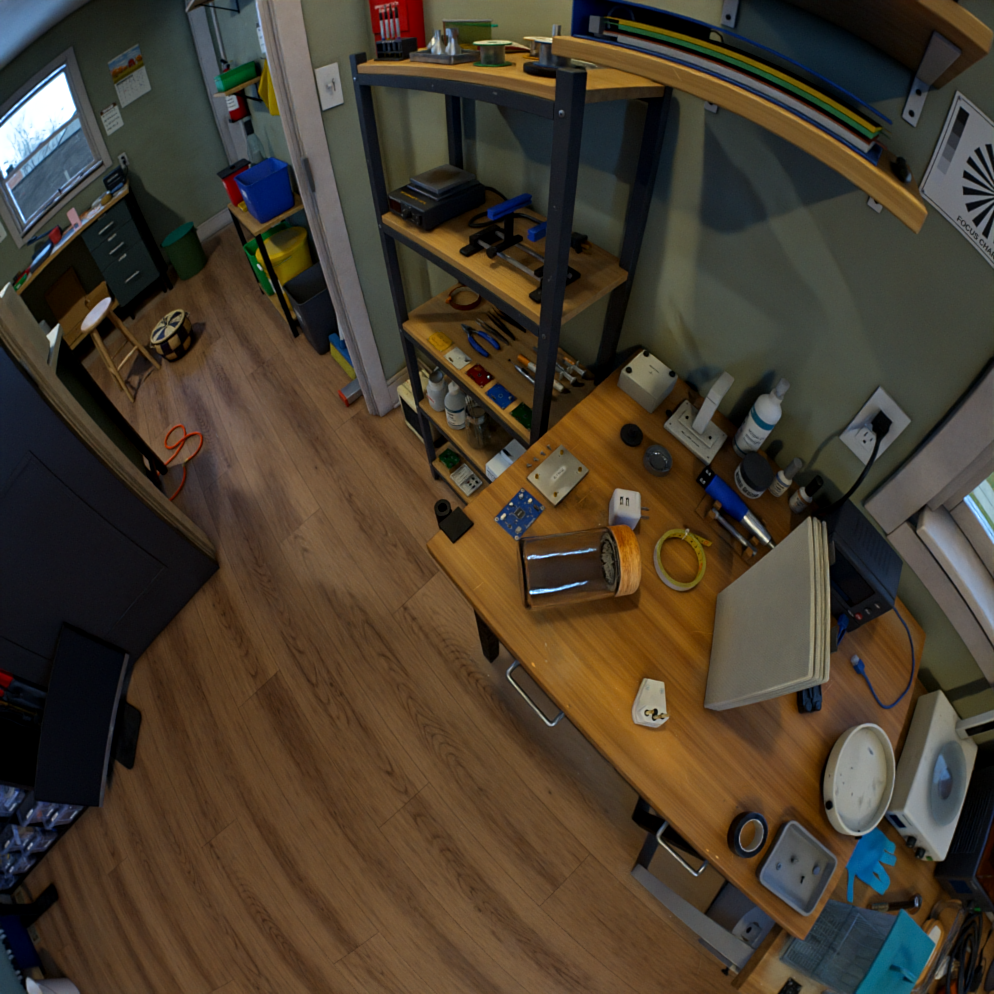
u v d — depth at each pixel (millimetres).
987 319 227
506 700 1233
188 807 982
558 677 489
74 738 788
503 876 972
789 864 343
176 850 892
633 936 852
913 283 304
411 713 1210
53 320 1962
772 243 451
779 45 264
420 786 1103
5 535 568
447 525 581
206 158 2374
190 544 1235
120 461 929
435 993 767
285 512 1541
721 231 505
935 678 477
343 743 1155
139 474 1064
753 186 422
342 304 1285
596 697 476
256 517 1530
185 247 2311
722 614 492
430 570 1437
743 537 558
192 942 719
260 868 923
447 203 694
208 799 1010
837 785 364
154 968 599
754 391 618
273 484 1602
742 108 171
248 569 1424
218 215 2797
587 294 615
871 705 430
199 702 1171
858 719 424
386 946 842
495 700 1233
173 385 1925
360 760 1132
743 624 424
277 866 936
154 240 2403
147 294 2493
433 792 1095
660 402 685
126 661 1122
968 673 396
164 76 1606
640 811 1027
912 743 425
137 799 950
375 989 758
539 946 856
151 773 1013
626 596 536
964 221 200
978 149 135
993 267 190
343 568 1436
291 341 2024
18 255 1385
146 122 1748
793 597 332
